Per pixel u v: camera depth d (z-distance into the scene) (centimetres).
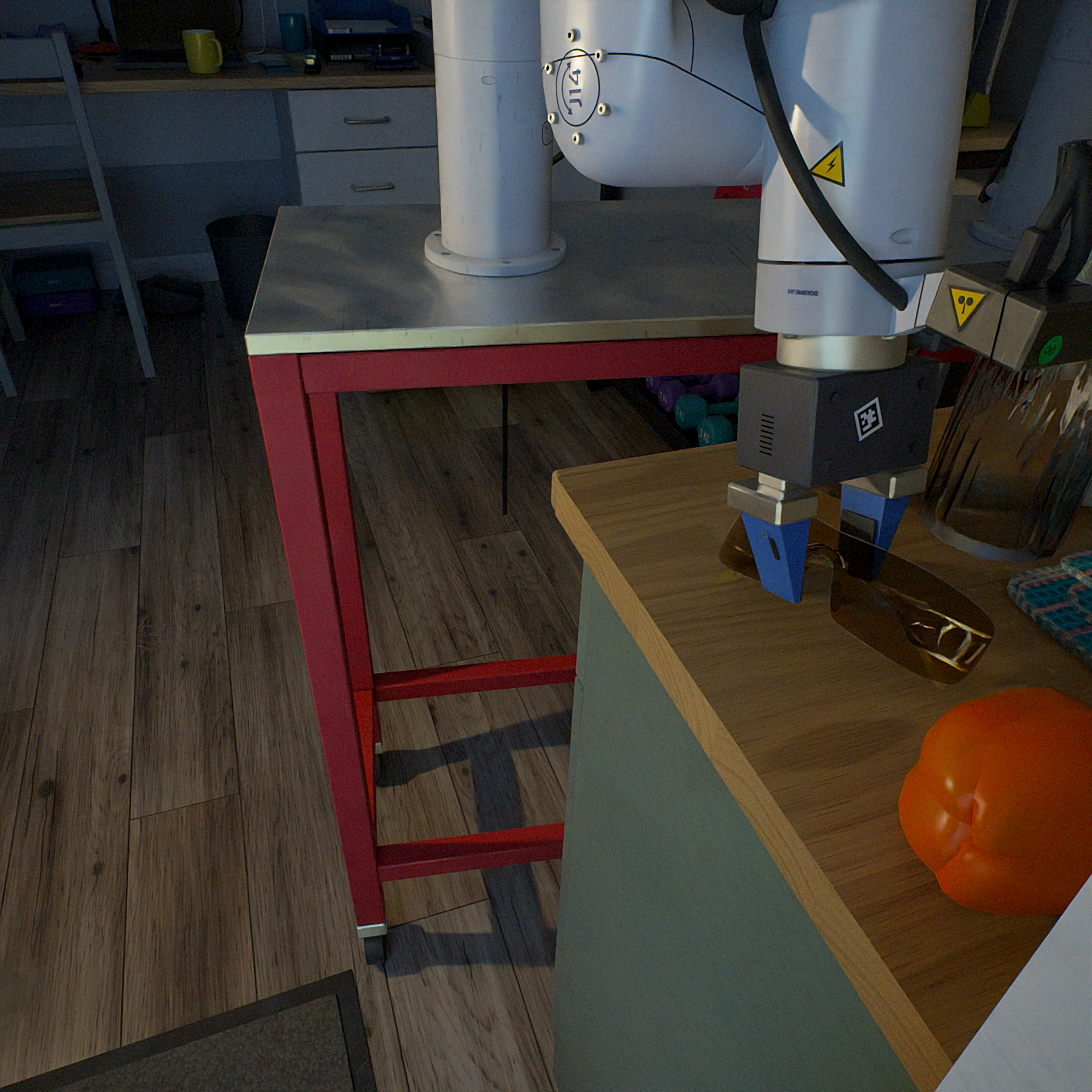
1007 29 130.8
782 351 37.4
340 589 111.8
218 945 113.7
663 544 48.3
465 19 61.7
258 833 127.6
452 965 112.5
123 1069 100.9
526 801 133.5
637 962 62.5
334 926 116.3
